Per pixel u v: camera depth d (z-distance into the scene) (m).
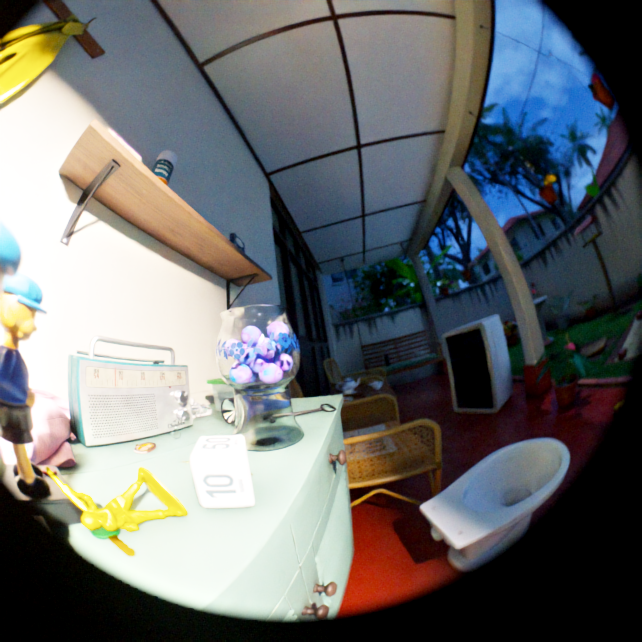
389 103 1.325
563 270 1.496
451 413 1.292
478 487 0.208
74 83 0.221
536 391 0.665
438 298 3.572
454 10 0.404
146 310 0.457
